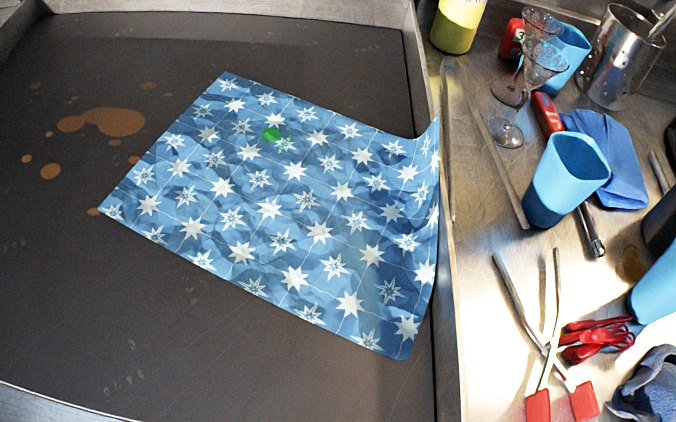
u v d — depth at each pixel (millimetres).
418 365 337
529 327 376
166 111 476
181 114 475
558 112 580
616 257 441
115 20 580
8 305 321
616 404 333
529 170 505
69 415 294
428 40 644
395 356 338
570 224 462
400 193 436
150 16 589
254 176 431
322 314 355
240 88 505
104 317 332
